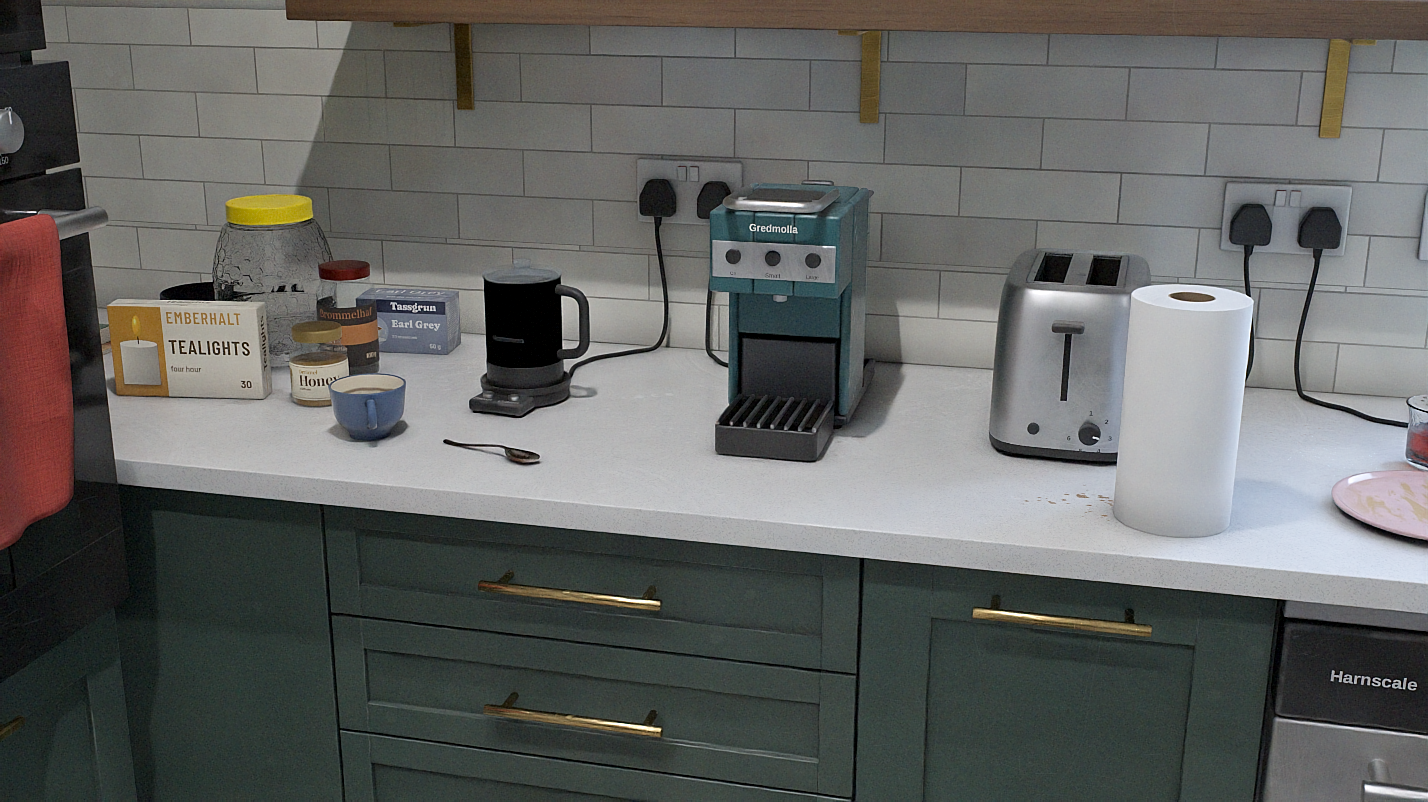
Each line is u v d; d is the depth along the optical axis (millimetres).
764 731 1663
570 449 1748
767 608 1621
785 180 2063
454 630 1715
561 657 1691
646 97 2078
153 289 2355
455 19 1877
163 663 1829
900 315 2077
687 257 2128
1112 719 1560
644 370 2060
